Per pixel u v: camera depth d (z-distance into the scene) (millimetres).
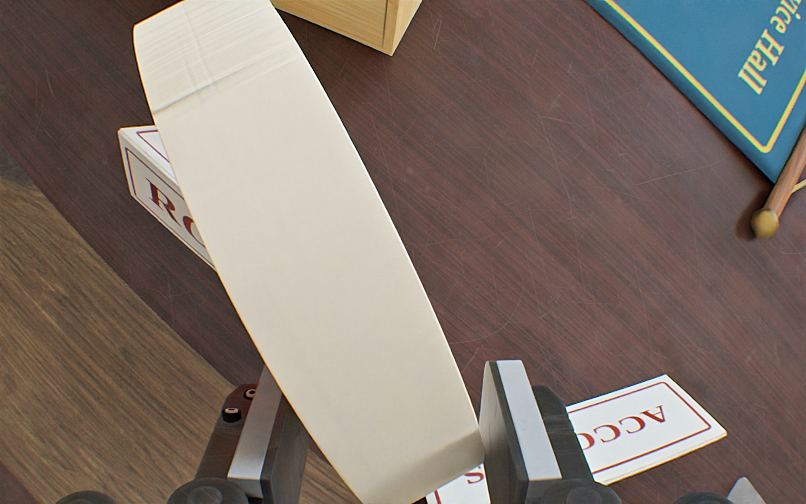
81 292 351
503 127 390
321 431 82
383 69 384
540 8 400
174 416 353
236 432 96
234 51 82
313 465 361
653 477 386
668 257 398
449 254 381
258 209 76
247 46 82
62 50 360
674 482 388
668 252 398
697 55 412
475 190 385
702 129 408
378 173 379
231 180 76
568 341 386
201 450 353
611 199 396
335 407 82
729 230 405
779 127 409
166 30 89
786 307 408
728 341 400
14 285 345
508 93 392
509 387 104
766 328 405
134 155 298
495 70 393
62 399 344
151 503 346
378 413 85
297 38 379
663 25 410
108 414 347
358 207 78
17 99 353
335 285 78
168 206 325
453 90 388
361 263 78
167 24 91
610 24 406
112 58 364
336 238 78
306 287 77
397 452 90
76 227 354
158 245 360
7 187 348
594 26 404
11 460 335
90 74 361
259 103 79
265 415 94
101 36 364
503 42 395
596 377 386
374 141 380
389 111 383
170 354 355
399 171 381
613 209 395
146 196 338
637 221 397
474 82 390
